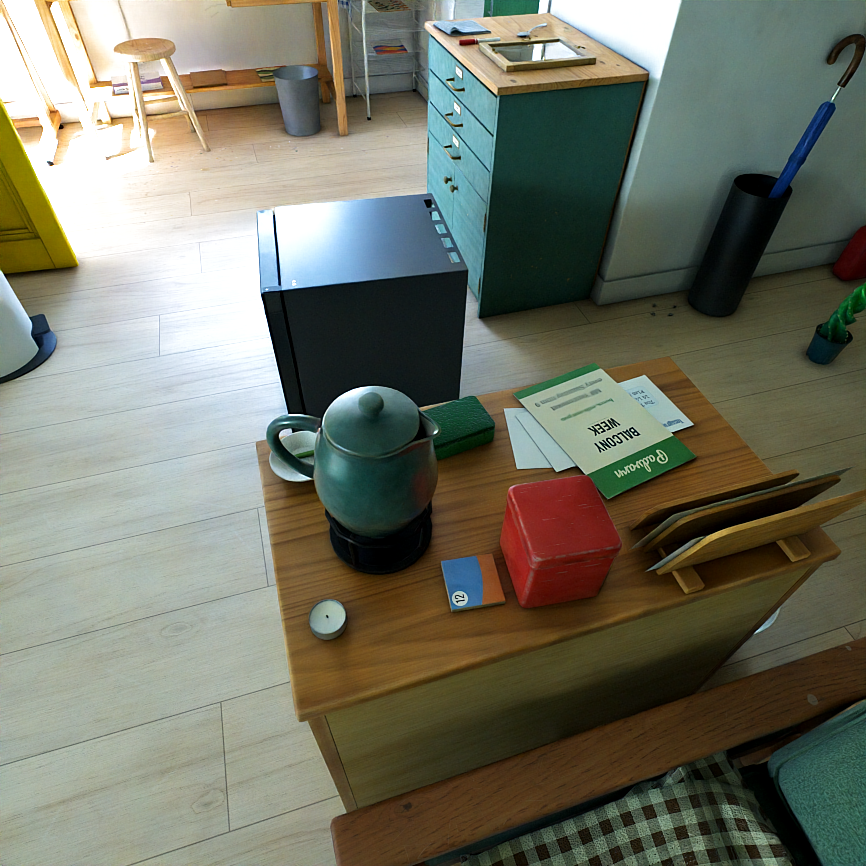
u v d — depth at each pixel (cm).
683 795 75.4
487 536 69.7
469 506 72.6
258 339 210.7
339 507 57.2
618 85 172.0
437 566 67.0
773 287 235.6
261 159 311.1
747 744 89.0
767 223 194.5
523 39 185.1
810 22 171.1
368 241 149.5
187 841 110.8
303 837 111.4
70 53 320.6
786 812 77.6
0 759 119.8
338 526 69.6
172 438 178.6
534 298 220.9
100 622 139.4
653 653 77.6
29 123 325.1
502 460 77.6
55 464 171.4
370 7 328.6
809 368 202.9
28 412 185.4
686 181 198.2
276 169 303.3
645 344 210.8
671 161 190.9
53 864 108.3
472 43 187.4
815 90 187.7
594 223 204.4
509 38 193.0
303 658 59.8
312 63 357.1
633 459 77.2
